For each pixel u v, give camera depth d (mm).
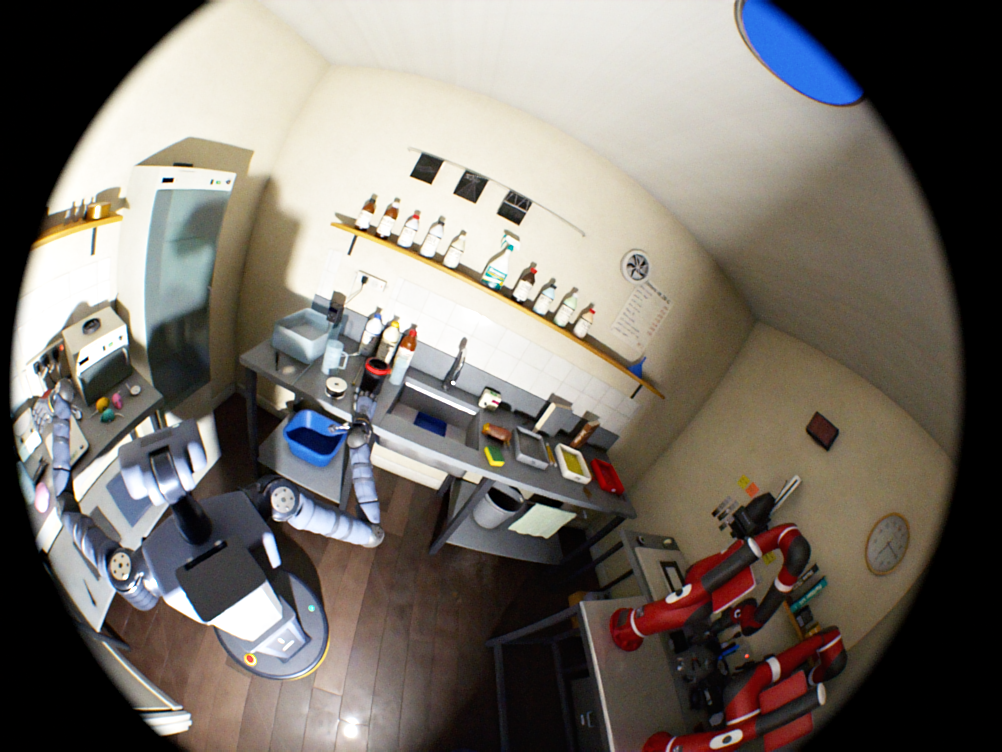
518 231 1229
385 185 1086
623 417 1754
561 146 1003
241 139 570
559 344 1514
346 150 961
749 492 1105
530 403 1665
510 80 670
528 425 1645
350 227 1068
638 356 1550
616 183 1083
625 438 1849
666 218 1151
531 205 1118
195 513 236
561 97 676
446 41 463
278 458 1264
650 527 1725
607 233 1220
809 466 766
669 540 1347
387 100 835
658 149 693
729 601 429
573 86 573
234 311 1286
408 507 1754
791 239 513
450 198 1142
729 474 1305
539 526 1240
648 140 676
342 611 953
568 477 1349
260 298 1306
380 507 1636
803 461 817
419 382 1444
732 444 1371
